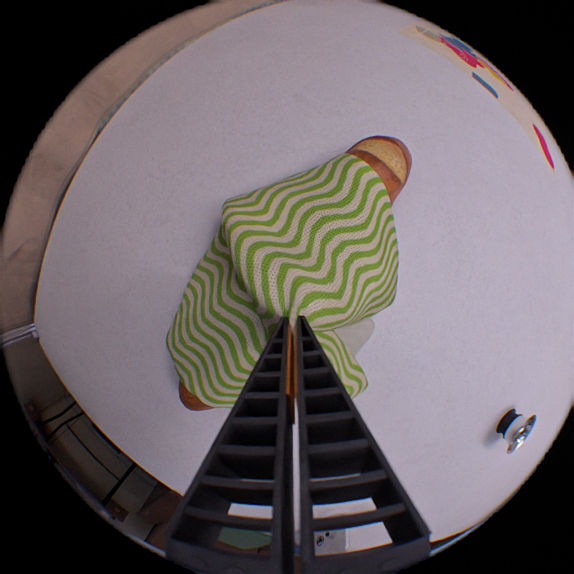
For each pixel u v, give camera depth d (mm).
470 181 191
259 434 60
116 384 229
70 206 207
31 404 453
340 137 193
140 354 222
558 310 199
